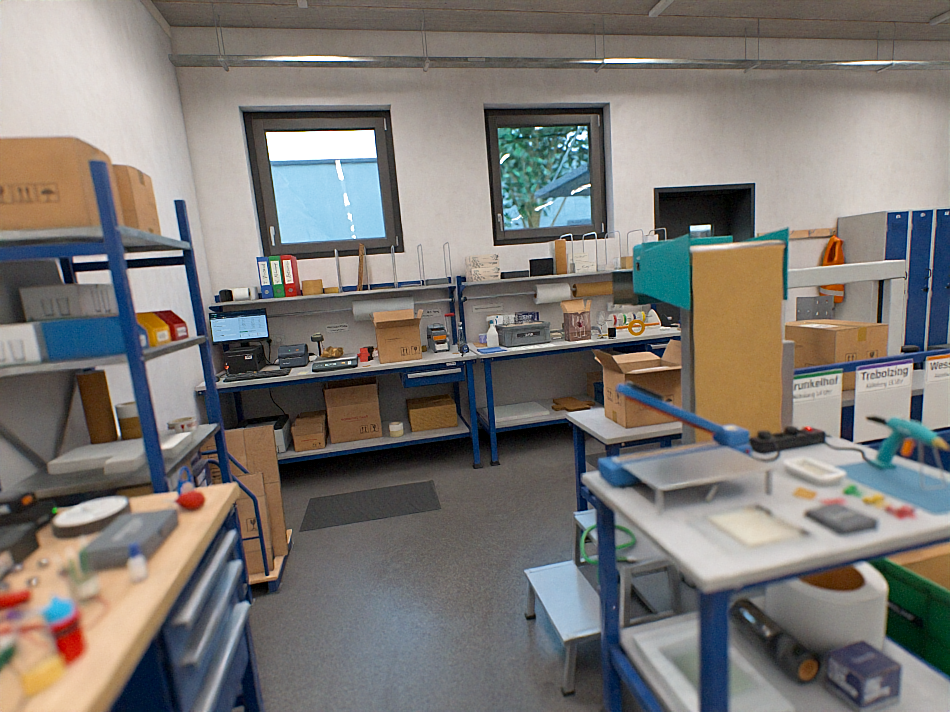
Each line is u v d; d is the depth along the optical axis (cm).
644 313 453.7
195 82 383.1
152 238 174.7
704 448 148.7
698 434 178.3
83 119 238.0
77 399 207.7
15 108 189.8
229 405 417.3
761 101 486.8
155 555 118.1
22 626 93.3
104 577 110.2
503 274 426.1
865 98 511.3
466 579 246.3
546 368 478.2
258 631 220.6
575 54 442.0
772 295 176.9
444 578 248.6
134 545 106.6
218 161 394.0
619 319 452.3
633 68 434.8
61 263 203.1
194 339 204.6
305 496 363.1
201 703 116.4
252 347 381.4
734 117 483.1
